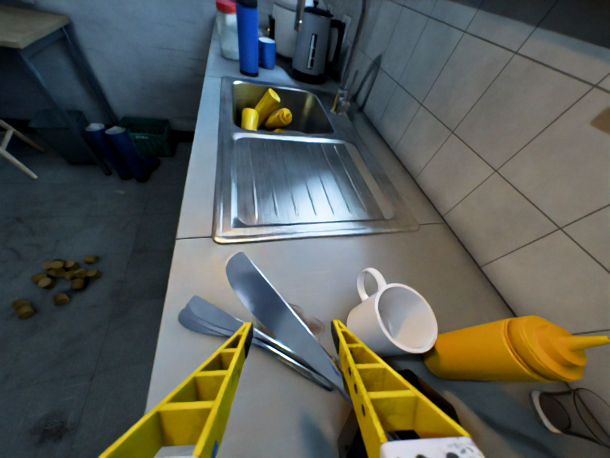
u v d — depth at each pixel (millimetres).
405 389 83
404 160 641
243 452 220
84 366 854
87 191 1347
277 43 988
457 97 472
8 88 1335
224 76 772
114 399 815
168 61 1384
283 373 268
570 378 176
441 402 209
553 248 338
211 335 278
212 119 590
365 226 452
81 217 1234
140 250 1186
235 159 509
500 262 411
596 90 287
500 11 385
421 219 508
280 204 450
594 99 289
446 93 496
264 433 232
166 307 287
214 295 308
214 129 563
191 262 331
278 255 370
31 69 954
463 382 304
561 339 183
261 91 816
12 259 1033
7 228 1116
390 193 542
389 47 673
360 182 556
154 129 1697
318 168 553
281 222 421
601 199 289
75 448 726
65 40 1175
